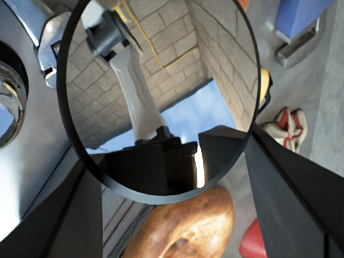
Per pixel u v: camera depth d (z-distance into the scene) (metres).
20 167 0.386
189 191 0.126
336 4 0.564
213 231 0.633
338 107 0.655
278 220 0.117
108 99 0.118
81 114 0.119
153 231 0.519
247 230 0.791
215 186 0.576
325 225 0.087
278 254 0.122
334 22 0.585
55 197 0.118
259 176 0.132
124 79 0.117
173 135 0.120
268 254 0.135
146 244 0.521
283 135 0.610
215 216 0.577
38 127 0.375
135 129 0.119
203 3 0.120
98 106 0.118
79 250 0.118
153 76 0.117
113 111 0.118
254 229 0.786
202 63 0.120
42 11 0.308
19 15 0.300
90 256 0.128
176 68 0.118
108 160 0.120
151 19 0.117
